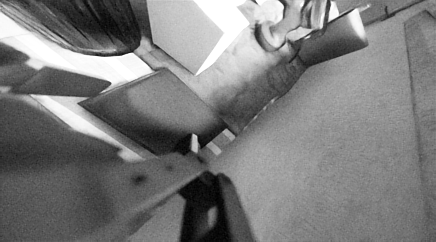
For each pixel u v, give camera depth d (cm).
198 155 6.0
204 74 16.0
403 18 41.8
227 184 5.2
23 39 9.0
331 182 9.8
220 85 17.0
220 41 8.6
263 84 21.7
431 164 7.5
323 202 8.9
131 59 12.3
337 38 22.8
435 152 7.8
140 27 12.7
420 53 17.6
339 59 37.4
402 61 19.6
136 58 12.5
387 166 8.9
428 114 10.0
